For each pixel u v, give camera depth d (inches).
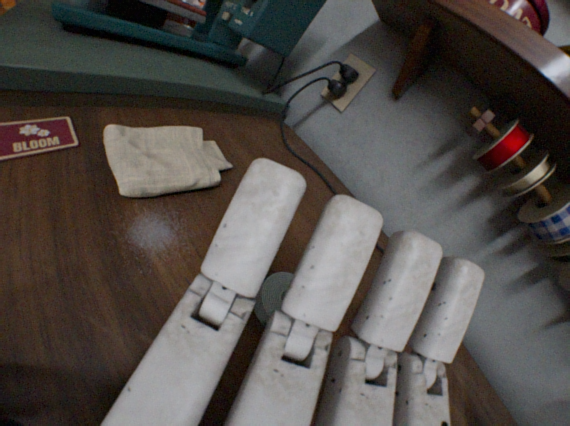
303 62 15.97
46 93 4.85
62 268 3.17
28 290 2.46
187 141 7.59
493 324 10.53
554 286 7.60
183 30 12.66
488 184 9.86
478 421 6.77
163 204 6.14
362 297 8.72
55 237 3.38
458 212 11.56
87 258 3.71
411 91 11.58
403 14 8.05
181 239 5.82
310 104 16.78
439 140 11.37
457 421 6.15
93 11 6.24
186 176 6.54
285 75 17.46
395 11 8.32
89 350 2.67
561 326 7.29
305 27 10.87
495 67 5.90
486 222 10.35
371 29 11.63
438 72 10.01
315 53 15.02
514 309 9.46
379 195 15.12
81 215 4.14
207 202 7.33
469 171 10.54
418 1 6.13
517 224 8.96
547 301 7.92
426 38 7.23
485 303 10.90
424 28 6.91
